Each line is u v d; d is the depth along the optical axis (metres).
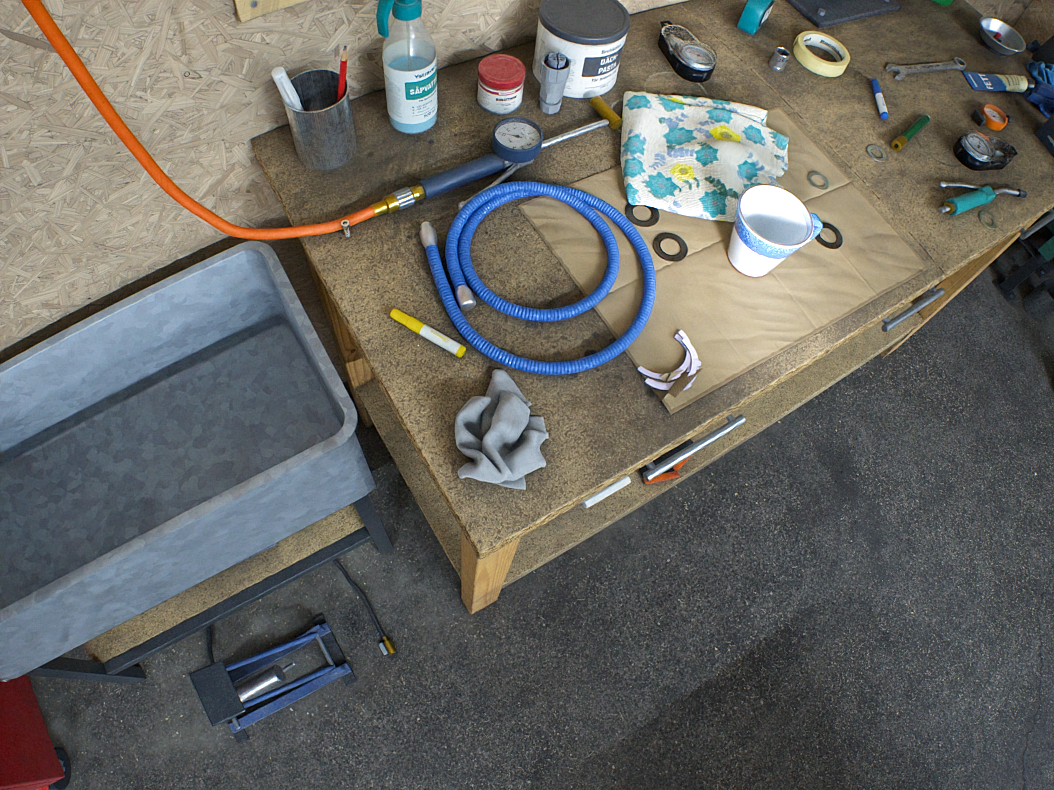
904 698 1.438
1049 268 1.779
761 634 1.486
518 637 1.453
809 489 1.636
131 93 0.676
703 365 0.737
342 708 1.366
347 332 1.216
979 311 1.917
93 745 1.278
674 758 1.367
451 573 1.499
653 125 0.861
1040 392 1.817
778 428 1.697
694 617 1.494
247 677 1.373
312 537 1.319
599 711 1.400
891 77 0.996
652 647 1.462
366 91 0.875
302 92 0.773
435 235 0.763
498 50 0.933
